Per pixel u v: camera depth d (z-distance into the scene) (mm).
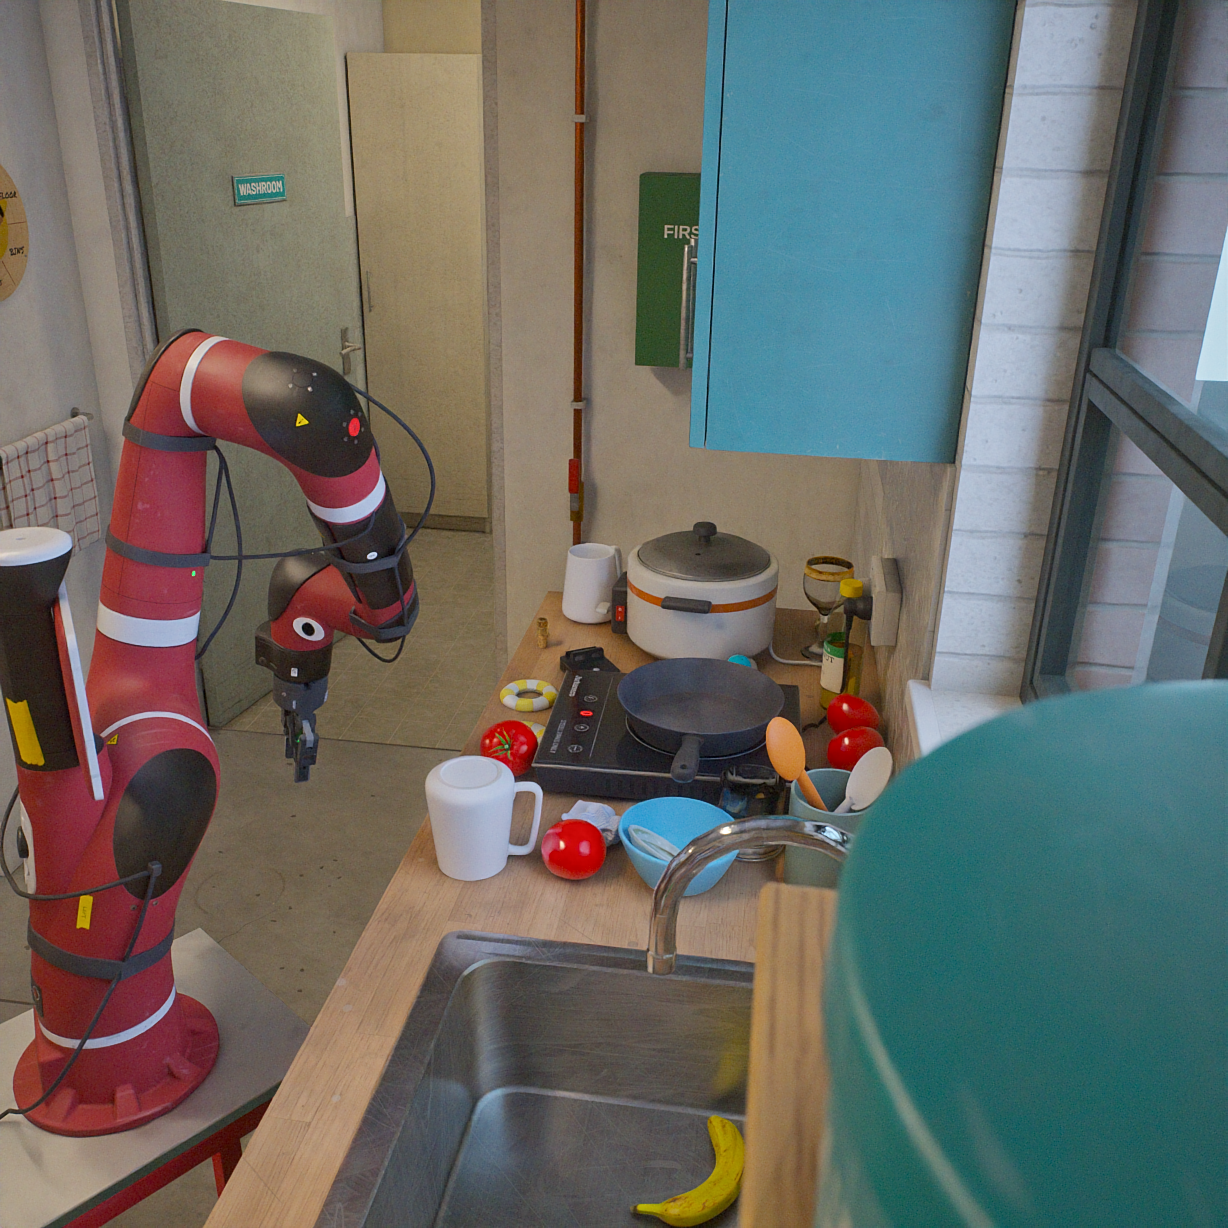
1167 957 142
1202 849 163
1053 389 1238
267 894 2871
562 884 1425
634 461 2996
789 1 1179
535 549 3129
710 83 1220
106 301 3036
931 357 1292
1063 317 1209
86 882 1149
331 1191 1012
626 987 1287
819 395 1326
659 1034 1300
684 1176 1243
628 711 1607
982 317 1221
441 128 4654
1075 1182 112
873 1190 128
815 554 3022
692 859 925
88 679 1318
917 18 1169
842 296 1281
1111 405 1091
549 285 2857
